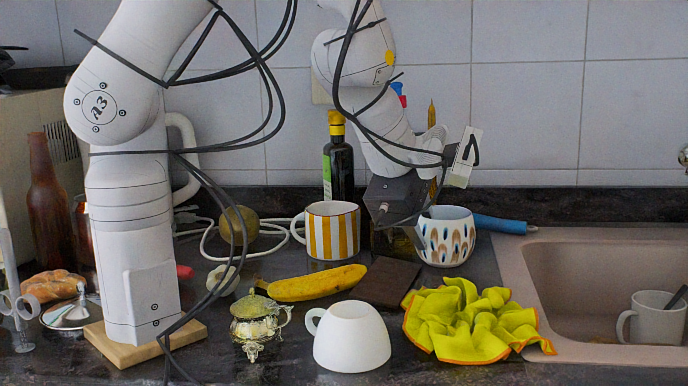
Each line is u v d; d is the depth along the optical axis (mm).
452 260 985
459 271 990
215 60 1238
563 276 1112
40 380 729
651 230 1131
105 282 751
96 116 677
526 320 766
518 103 1183
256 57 710
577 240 1098
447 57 1179
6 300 939
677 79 1136
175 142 1294
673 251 1078
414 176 873
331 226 1028
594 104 1166
